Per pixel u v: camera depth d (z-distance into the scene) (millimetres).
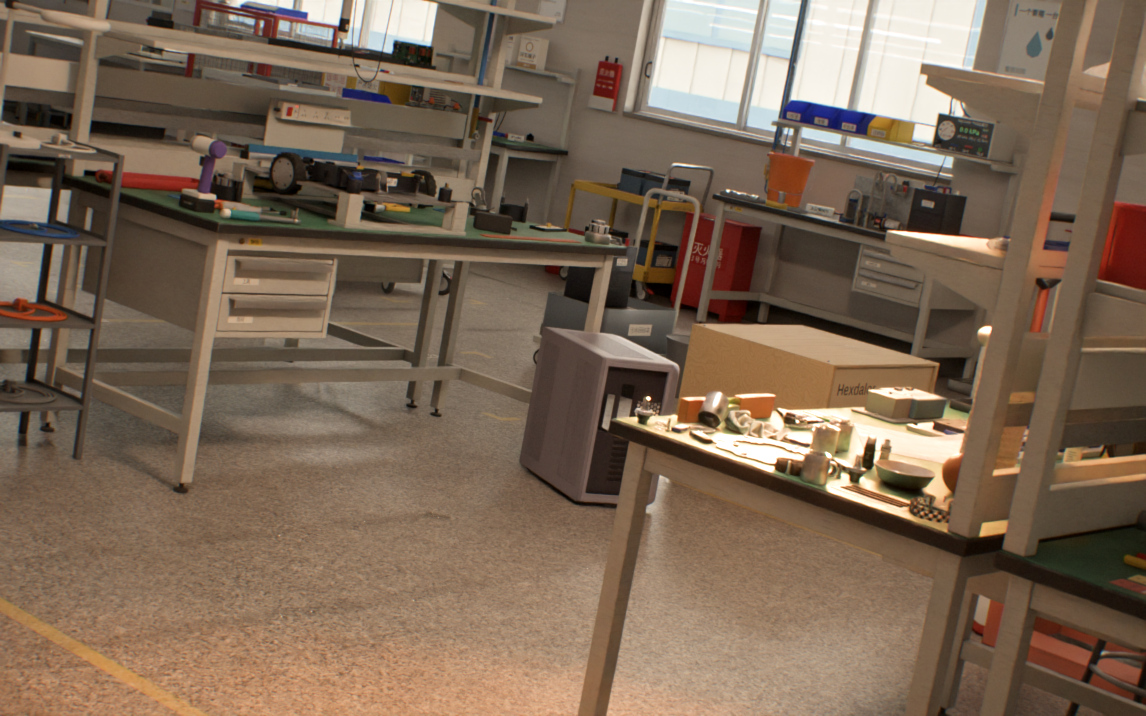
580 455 6224
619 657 4752
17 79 5686
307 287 5720
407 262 7166
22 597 4387
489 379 7045
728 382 6747
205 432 6295
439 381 7199
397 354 7298
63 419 6118
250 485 5735
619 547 3575
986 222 10705
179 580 4718
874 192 10524
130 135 6215
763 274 11662
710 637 5060
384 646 4510
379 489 5971
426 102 12987
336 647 4442
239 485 5711
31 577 4537
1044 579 2996
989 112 3084
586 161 12546
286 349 6872
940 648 3148
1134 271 2972
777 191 11055
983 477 3083
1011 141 10468
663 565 5693
